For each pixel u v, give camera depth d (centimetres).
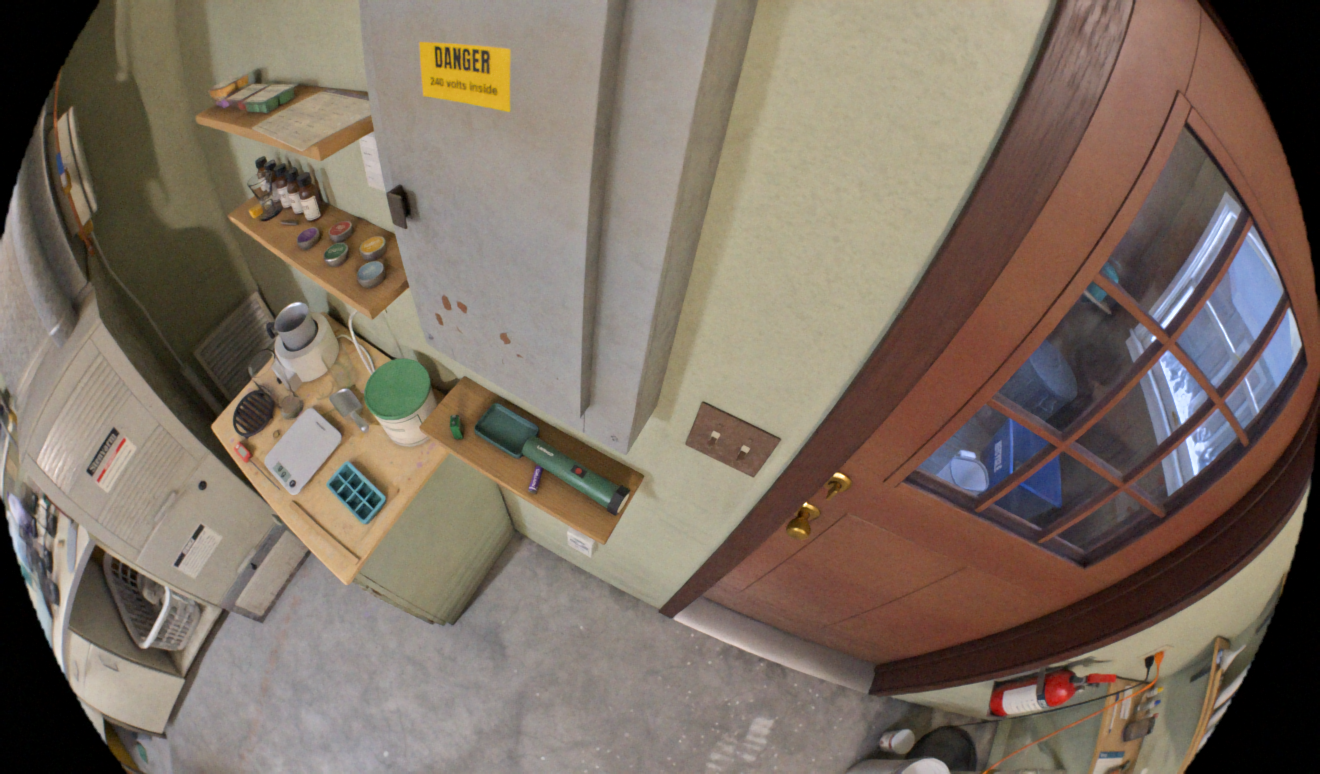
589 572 161.6
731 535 83.3
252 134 42.2
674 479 80.5
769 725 131.1
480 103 29.9
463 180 36.4
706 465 72.7
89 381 43.0
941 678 104.9
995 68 21.6
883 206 33.9
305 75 50.7
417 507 92.0
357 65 45.8
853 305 41.8
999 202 27.0
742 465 67.3
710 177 37.8
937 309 35.9
